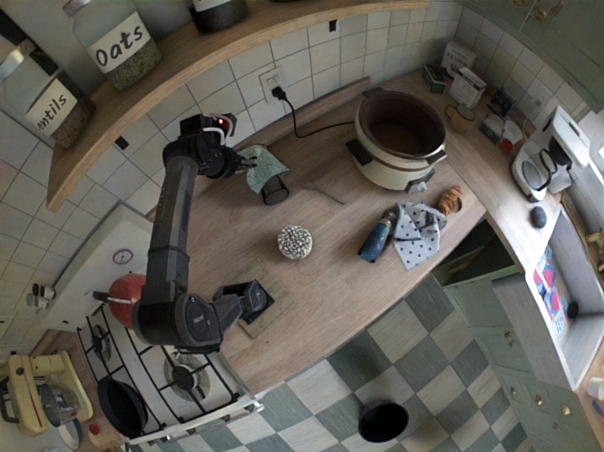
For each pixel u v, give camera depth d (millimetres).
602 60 172
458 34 726
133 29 165
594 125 372
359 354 1395
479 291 980
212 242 713
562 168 527
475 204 684
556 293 717
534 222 640
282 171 717
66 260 502
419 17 576
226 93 536
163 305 228
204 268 691
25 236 313
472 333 1238
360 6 267
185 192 315
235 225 723
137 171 533
